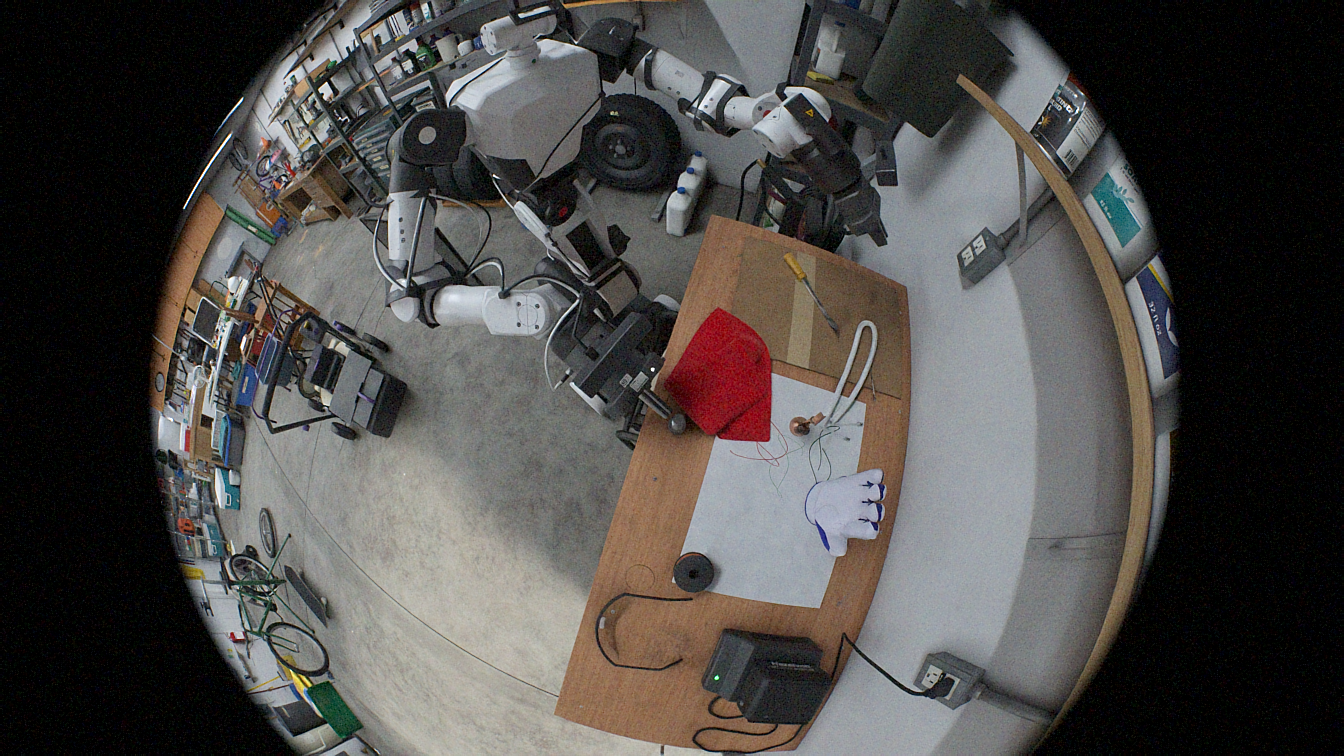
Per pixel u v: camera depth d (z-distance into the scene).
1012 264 0.290
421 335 1.576
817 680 0.311
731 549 0.512
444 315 0.443
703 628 0.472
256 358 1.593
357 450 1.375
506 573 1.241
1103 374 0.104
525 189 0.555
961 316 0.445
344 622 1.013
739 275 0.655
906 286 0.674
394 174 0.301
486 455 1.394
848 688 0.377
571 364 0.461
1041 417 0.221
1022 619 0.131
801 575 0.495
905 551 0.448
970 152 0.345
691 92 0.461
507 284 1.654
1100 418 0.106
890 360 0.605
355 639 0.987
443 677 1.017
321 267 1.849
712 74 0.433
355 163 1.361
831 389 0.592
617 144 1.463
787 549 0.510
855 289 0.653
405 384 1.373
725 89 0.438
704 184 1.798
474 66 0.302
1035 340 0.245
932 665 0.214
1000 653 0.133
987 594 0.217
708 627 0.472
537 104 0.357
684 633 0.469
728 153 1.629
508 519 1.314
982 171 0.323
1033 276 0.241
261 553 0.986
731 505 0.534
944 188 0.479
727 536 0.519
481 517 1.311
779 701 0.305
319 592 1.045
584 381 0.386
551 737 0.951
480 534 1.288
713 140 1.565
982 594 0.227
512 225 1.786
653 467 0.553
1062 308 0.182
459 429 1.427
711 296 0.645
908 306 0.652
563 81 0.351
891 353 0.610
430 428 1.425
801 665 0.367
